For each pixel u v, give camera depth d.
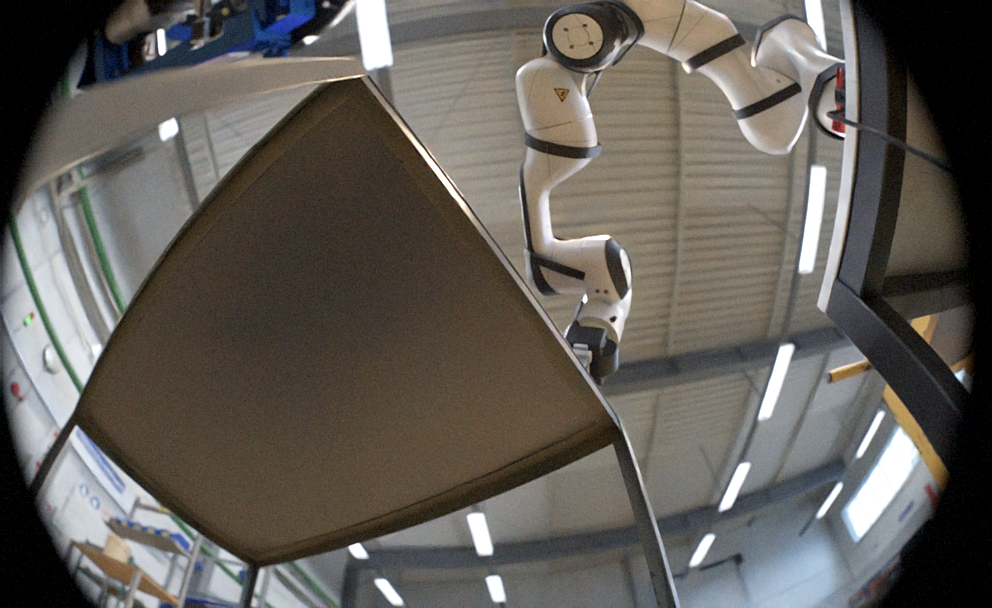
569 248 0.775
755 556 11.335
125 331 0.529
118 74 1.225
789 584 9.898
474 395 0.605
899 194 0.215
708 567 11.473
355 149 0.430
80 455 3.304
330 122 0.412
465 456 0.671
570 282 0.778
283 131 0.409
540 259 0.782
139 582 1.287
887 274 0.294
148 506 1.885
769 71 0.479
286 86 0.202
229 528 0.817
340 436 0.643
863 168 0.232
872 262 0.247
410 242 0.488
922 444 0.480
